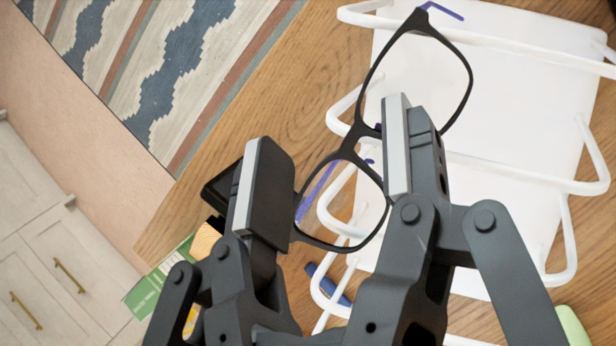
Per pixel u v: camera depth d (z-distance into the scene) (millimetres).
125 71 1417
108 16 1361
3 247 1390
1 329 1213
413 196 119
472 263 115
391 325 98
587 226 357
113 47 1399
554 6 305
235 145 452
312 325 509
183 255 473
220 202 380
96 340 1424
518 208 357
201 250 444
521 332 87
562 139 325
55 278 1468
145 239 554
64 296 1449
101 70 1454
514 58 316
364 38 368
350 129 222
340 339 110
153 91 1406
